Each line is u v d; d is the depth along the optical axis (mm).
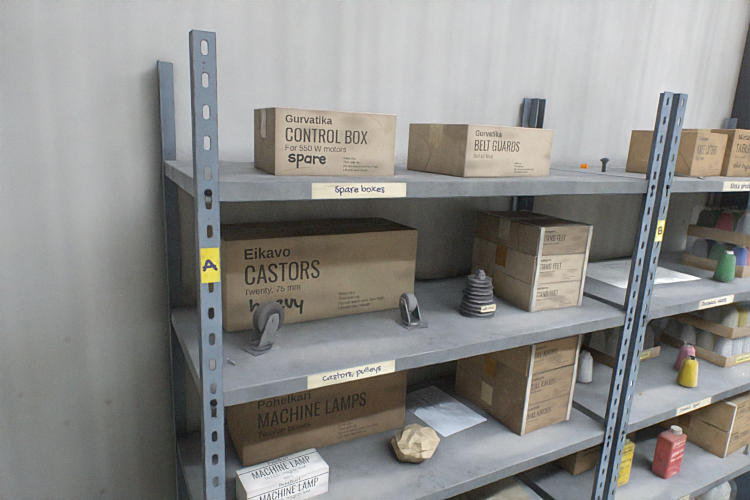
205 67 786
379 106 1502
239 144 1337
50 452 1289
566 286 1464
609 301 1572
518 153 1244
